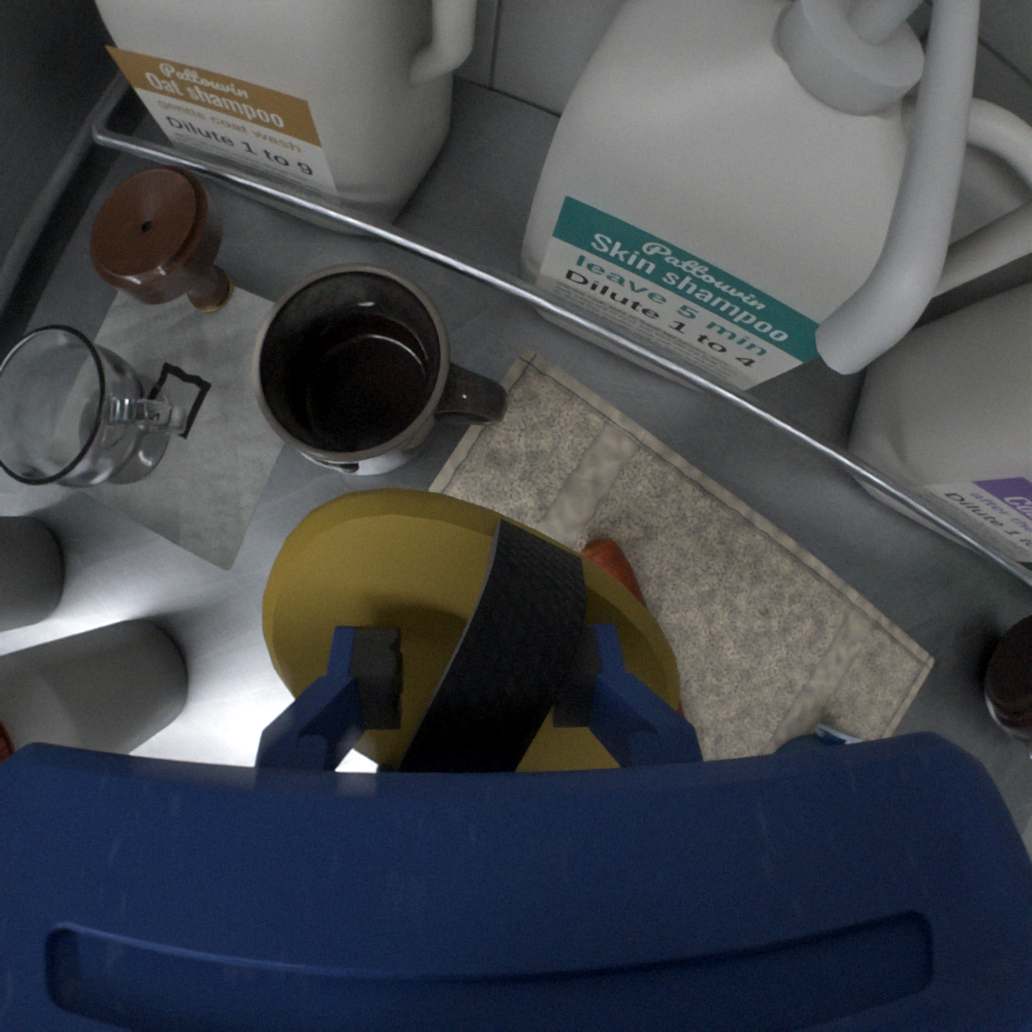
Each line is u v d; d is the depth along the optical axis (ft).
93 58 1.079
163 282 0.974
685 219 0.785
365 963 0.289
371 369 1.341
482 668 0.465
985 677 1.460
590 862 0.343
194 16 0.662
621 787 0.383
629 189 0.776
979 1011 0.230
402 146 1.099
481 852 0.346
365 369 1.340
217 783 0.364
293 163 1.031
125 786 0.351
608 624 0.537
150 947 0.279
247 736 1.344
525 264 1.217
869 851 0.341
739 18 0.611
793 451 1.460
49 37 0.902
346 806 0.362
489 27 1.187
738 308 0.938
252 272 1.343
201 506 1.333
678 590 1.420
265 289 1.347
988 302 1.040
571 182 0.836
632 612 0.593
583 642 0.519
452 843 0.349
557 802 0.373
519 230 1.400
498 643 0.468
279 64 0.737
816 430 1.467
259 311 1.342
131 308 1.312
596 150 0.743
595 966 0.295
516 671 0.468
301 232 1.354
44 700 0.808
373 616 0.570
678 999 0.286
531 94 1.388
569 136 0.769
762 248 0.772
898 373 1.293
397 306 1.122
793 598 1.447
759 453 1.452
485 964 0.294
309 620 0.567
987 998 0.238
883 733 1.474
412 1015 0.276
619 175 0.759
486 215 1.393
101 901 0.289
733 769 0.394
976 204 1.032
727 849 0.349
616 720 0.488
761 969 0.297
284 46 0.701
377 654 0.499
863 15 0.501
